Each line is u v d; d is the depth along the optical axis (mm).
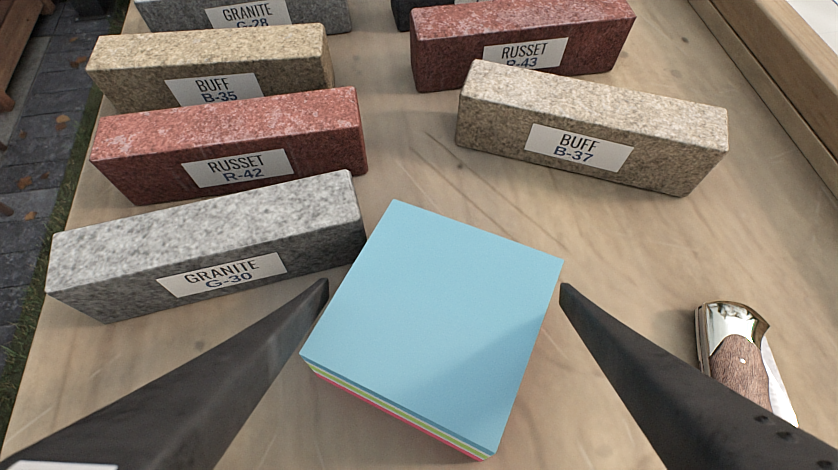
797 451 77
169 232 184
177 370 106
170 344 201
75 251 180
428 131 263
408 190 242
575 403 186
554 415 184
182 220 187
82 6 1669
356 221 187
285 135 211
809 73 240
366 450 178
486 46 253
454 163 251
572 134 221
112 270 176
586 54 269
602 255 220
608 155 225
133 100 255
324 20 297
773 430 83
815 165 243
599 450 177
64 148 1381
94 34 1658
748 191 238
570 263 218
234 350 117
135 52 241
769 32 260
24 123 1437
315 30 248
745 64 279
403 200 239
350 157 231
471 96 222
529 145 236
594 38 260
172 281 187
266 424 184
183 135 211
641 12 316
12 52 1504
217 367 107
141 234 184
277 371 130
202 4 273
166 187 228
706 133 206
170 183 226
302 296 162
